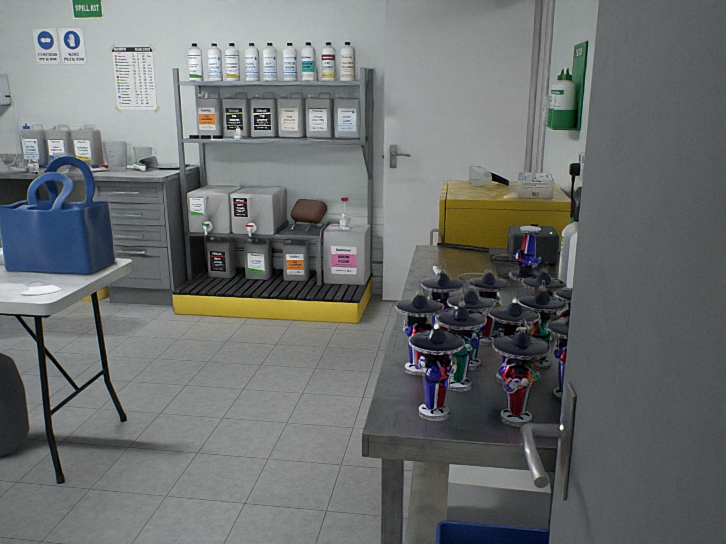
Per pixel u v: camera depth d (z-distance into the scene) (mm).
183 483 2503
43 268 2590
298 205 4565
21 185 4766
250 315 4274
